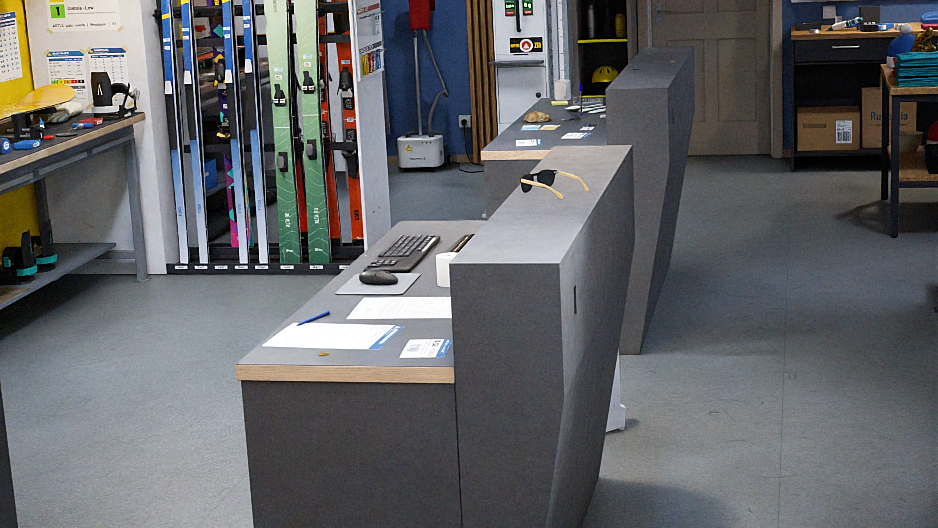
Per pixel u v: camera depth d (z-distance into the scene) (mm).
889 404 5897
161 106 8477
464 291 3585
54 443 5935
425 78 11493
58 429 6092
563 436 3743
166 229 8542
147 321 7603
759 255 8298
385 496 3744
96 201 8520
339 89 8367
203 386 6540
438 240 4942
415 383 3661
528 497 3672
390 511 3750
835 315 7110
